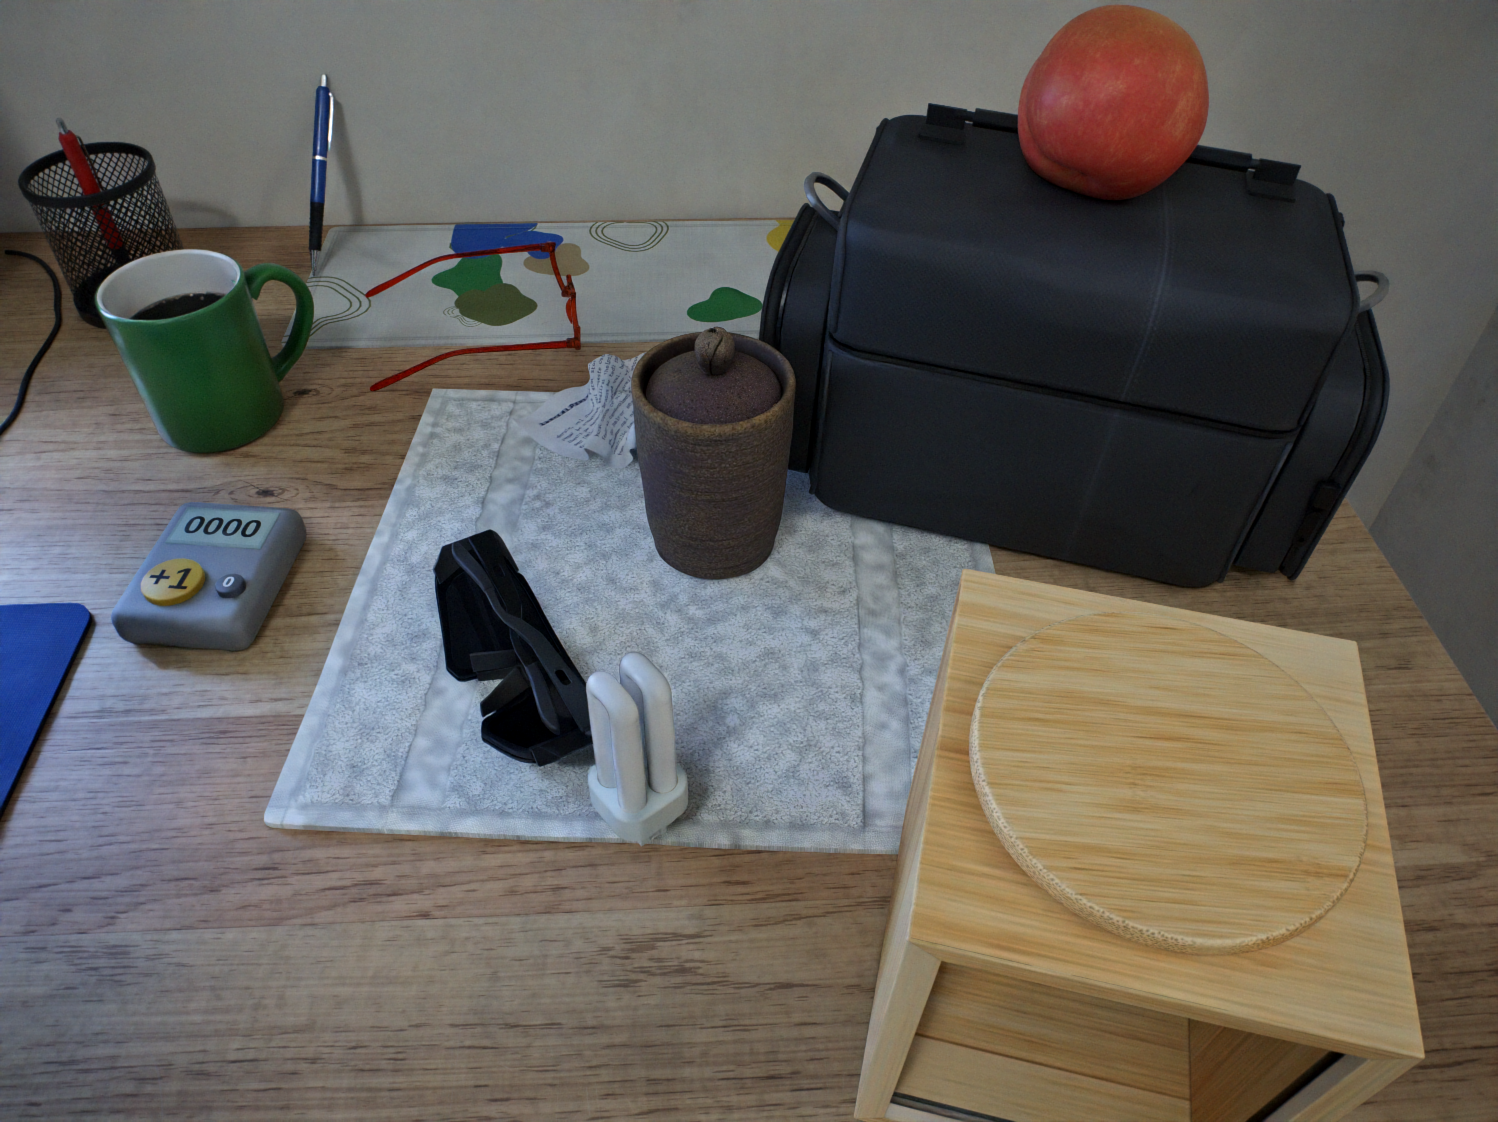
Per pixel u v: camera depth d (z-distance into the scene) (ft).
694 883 1.529
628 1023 1.390
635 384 1.720
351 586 1.911
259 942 1.453
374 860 1.542
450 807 1.590
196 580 1.788
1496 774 1.681
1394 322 3.254
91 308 2.490
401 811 1.583
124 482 2.090
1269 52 2.651
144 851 1.543
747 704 1.732
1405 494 3.689
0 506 2.036
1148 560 1.897
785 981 1.433
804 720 1.712
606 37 2.530
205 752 1.663
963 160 1.766
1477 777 1.677
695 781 1.630
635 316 2.510
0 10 2.393
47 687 1.726
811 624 1.853
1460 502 3.423
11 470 2.108
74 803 1.594
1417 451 3.620
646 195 2.817
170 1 2.407
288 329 2.448
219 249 2.701
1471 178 2.927
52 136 2.601
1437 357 3.358
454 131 2.664
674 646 1.813
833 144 2.751
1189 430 1.696
